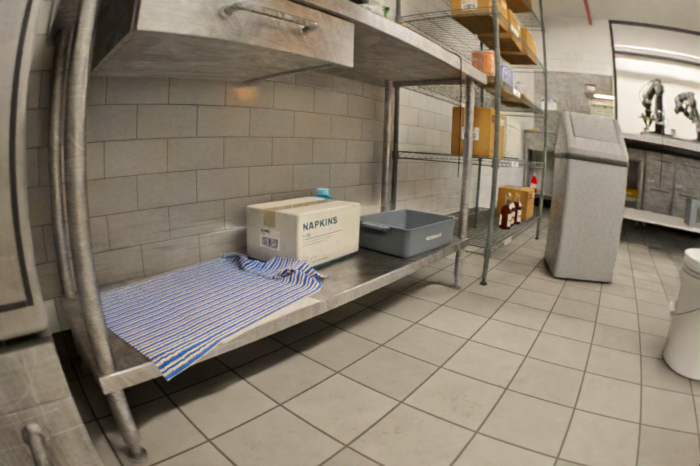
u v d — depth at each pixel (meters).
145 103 0.904
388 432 0.713
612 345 0.989
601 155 1.466
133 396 0.737
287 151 1.346
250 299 0.848
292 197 1.404
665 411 0.603
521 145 3.812
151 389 0.780
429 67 1.301
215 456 0.603
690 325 0.719
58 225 0.704
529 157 4.185
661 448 0.488
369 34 0.935
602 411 0.683
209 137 1.091
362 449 0.661
